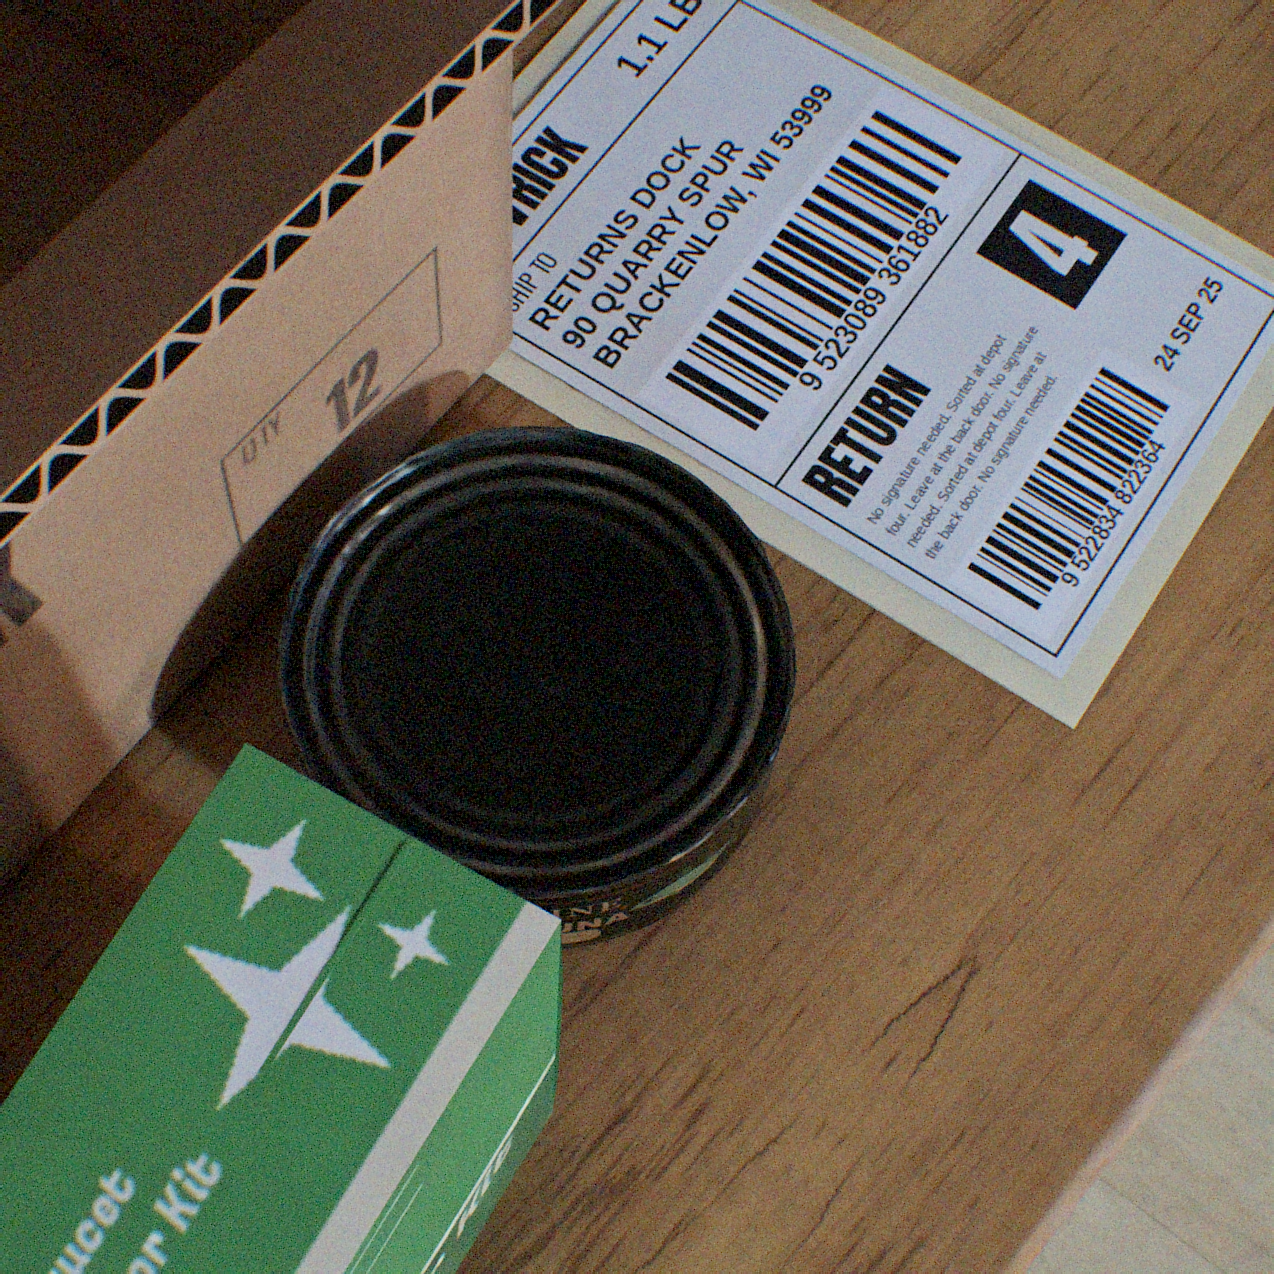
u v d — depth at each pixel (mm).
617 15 503
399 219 390
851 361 469
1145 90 504
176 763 429
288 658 403
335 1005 309
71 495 352
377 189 377
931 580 450
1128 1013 418
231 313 226
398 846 319
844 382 467
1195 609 452
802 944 421
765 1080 410
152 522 381
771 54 500
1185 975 422
